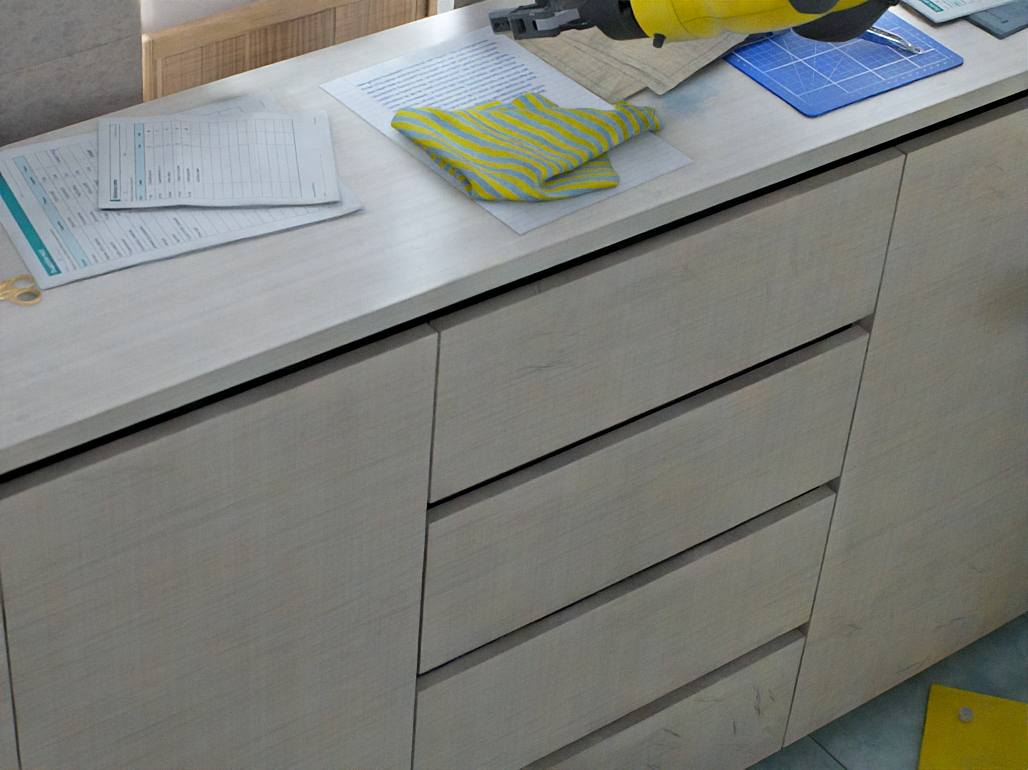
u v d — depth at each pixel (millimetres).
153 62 2199
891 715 2925
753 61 2267
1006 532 2829
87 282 1894
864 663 2777
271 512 1950
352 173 2056
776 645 2632
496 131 2096
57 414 1756
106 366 1808
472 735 2325
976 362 2557
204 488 1882
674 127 2162
